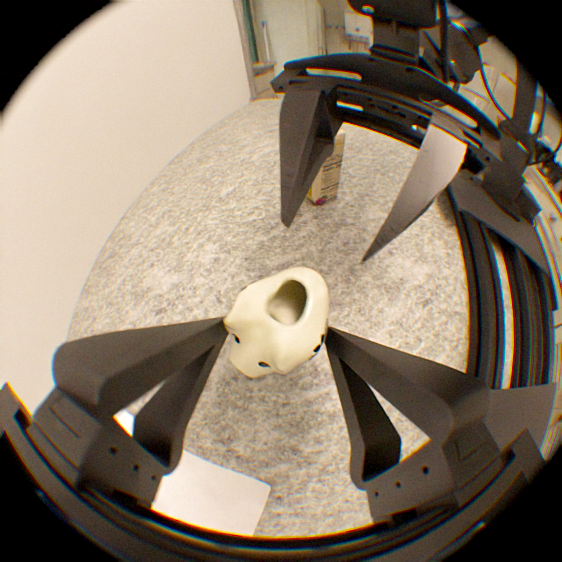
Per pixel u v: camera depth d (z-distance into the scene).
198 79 0.284
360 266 0.207
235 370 0.172
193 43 0.177
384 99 0.063
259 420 0.150
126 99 0.164
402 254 0.209
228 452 0.135
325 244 0.222
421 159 0.054
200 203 0.274
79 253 0.215
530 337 0.093
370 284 0.197
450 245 0.209
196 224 0.255
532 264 0.153
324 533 0.071
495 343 0.110
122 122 0.191
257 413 0.153
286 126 0.075
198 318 0.197
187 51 0.187
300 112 0.070
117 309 0.210
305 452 0.132
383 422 0.051
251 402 0.158
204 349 0.067
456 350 0.152
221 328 0.084
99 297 0.222
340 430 0.139
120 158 0.233
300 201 0.098
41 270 0.136
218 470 0.124
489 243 0.160
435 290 0.185
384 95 0.061
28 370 0.086
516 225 0.164
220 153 0.341
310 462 0.126
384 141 0.335
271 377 0.168
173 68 0.200
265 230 0.238
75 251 0.205
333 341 0.085
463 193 0.194
